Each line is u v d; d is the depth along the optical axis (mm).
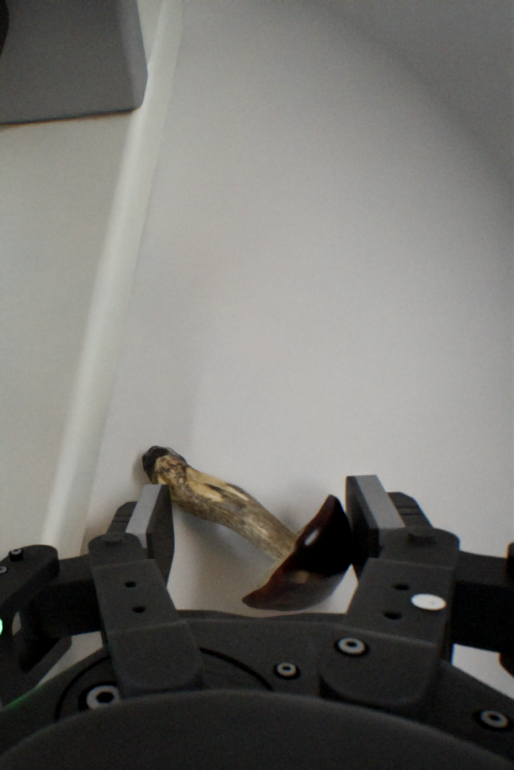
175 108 244
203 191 228
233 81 239
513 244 189
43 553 144
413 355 187
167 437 203
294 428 191
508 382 177
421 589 98
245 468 192
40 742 57
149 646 90
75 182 208
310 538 147
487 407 177
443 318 188
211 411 201
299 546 147
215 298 213
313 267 206
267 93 233
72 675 101
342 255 204
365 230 204
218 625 108
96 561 136
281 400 195
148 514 159
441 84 212
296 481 186
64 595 141
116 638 94
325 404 191
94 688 95
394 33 224
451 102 209
